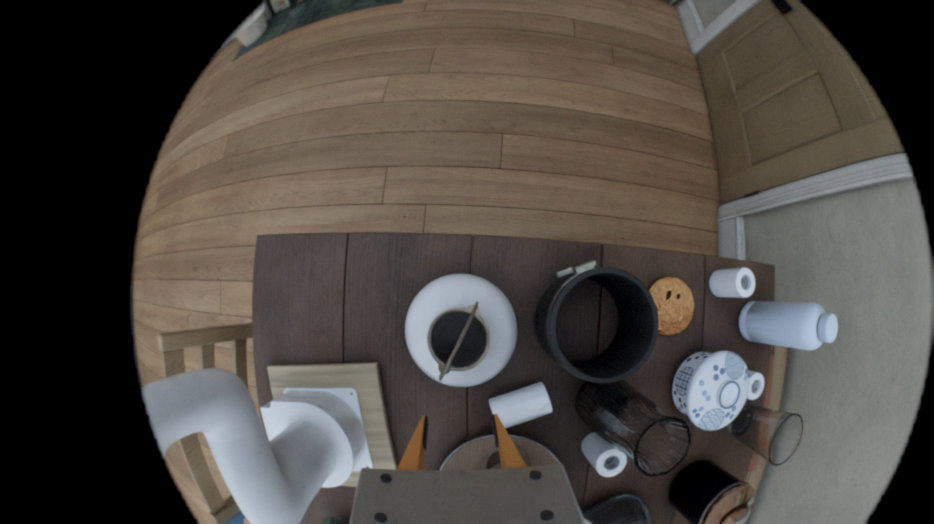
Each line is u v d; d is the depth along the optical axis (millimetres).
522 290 530
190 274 1046
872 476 426
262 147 1108
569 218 1308
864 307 641
